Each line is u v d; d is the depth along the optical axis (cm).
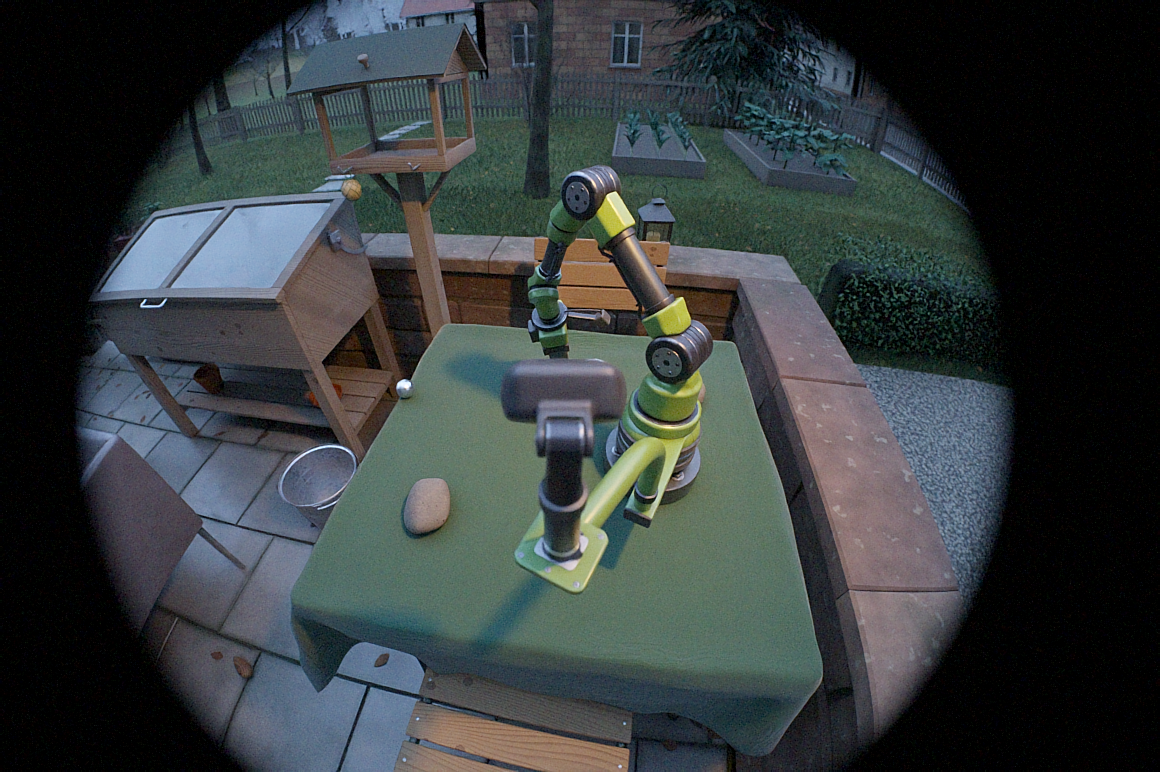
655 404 62.7
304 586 61.5
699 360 57.0
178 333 133.9
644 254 55.5
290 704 108.0
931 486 159.8
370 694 111.7
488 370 101.8
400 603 60.8
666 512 72.0
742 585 62.0
